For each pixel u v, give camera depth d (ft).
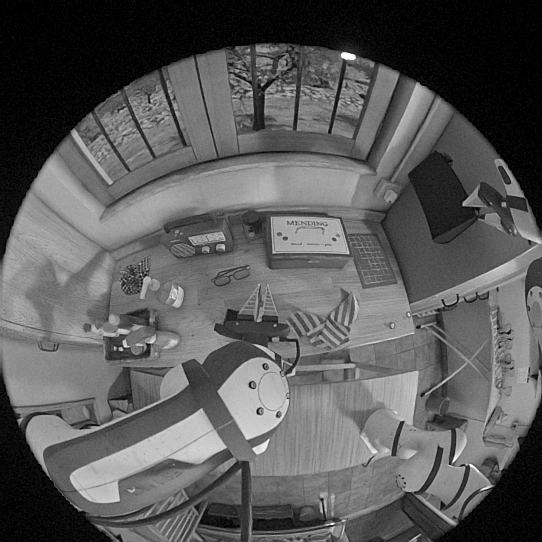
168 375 0.597
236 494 3.379
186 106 0.403
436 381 4.042
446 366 3.911
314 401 1.785
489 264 0.553
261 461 1.631
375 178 1.272
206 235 1.476
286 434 1.709
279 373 0.481
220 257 1.872
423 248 1.389
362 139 0.860
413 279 1.688
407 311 1.776
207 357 0.451
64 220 0.648
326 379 4.140
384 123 0.592
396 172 1.069
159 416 0.246
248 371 0.411
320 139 0.953
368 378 1.869
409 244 1.608
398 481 0.637
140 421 0.216
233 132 0.828
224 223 1.474
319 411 1.762
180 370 0.537
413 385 1.793
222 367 0.394
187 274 1.835
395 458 3.564
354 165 1.141
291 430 1.719
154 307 1.763
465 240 0.766
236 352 0.444
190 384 0.327
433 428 3.510
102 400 2.602
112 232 1.396
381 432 1.401
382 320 1.753
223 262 1.860
